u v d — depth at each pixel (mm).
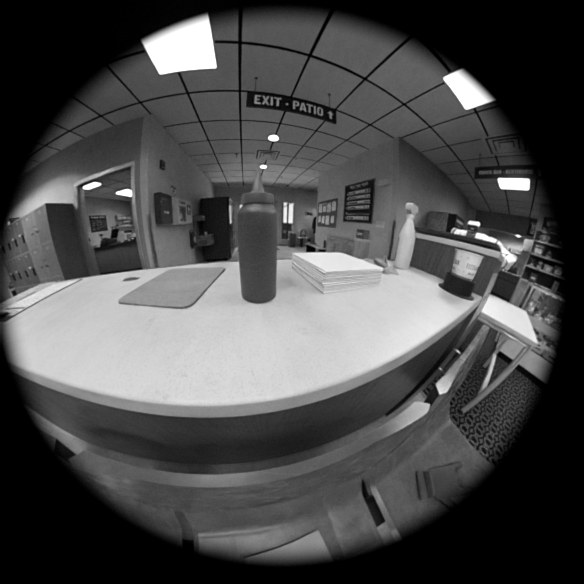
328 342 155
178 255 2395
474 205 2191
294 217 6413
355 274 274
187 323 173
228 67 518
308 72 607
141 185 1207
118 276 338
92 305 174
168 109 848
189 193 2658
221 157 2571
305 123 1478
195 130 1428
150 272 372
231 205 4023
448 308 205
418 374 321
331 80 665
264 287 222
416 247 517
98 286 259
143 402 73
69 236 925
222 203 3432
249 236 190
